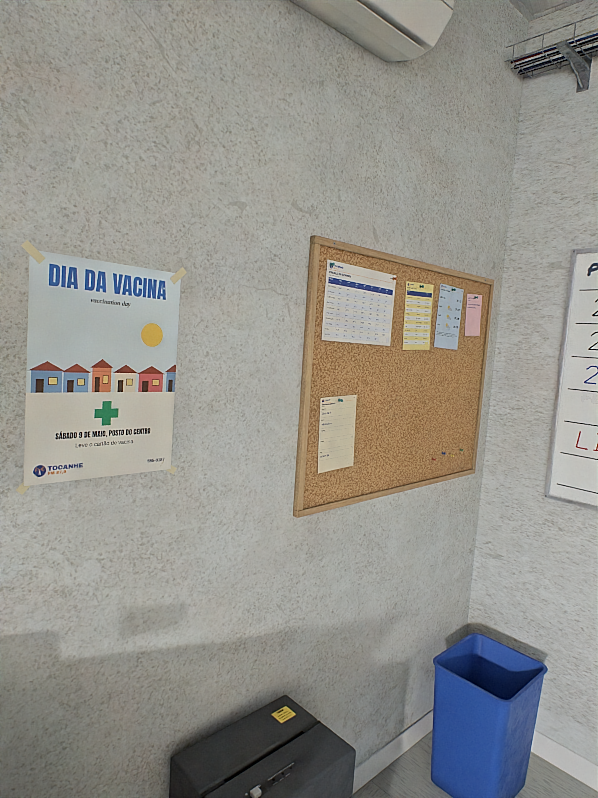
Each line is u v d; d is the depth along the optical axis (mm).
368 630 1757
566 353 1902
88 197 986
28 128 905
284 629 1484
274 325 1326
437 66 1641
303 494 1441
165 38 1048
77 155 964
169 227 1103
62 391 996
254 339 1289
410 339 1693
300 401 1414
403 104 1555
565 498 1918
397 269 1607
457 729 1779
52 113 928
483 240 1949
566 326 1895
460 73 1727
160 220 1087
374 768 1873
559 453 1929
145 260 1076
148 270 1082
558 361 1938
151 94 1043
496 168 1949
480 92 1819
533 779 1914
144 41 1021
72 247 977
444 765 1826
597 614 1867
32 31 892
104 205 1007
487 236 1965
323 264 1395
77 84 949
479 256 1944
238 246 1224
